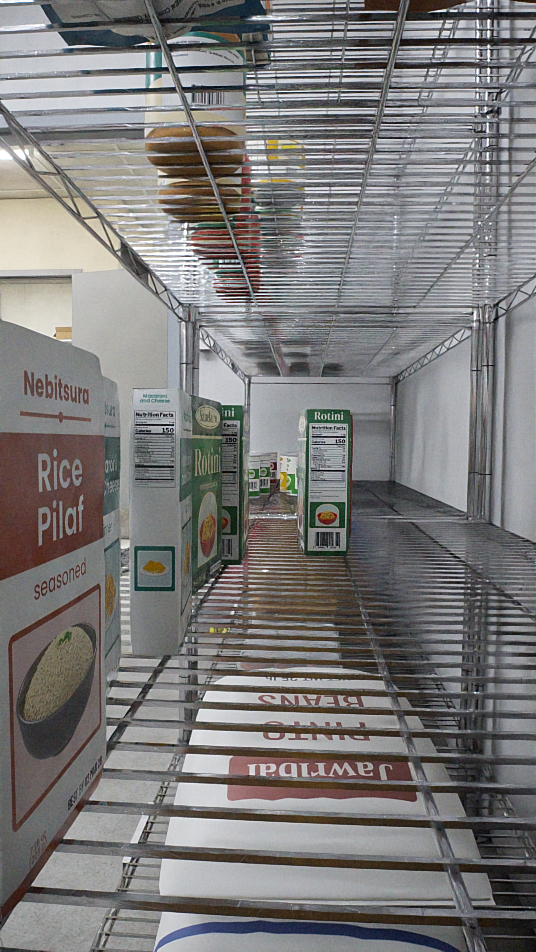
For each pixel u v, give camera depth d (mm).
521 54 1002
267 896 612
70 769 229
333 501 795
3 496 179
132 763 1462
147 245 5804
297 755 292
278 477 2582
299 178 1520
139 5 366
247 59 1042
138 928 954
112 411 358
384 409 2543
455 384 1556
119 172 4447
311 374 2398
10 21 2551
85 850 221
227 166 582
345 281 1003
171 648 421
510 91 1064
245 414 759
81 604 237
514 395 1111
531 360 1028
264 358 1951
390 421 2425
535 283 1011
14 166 4341
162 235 789
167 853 219
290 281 1008
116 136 2623
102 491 259
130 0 362
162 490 414
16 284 7693
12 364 183
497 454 1207
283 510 1336
